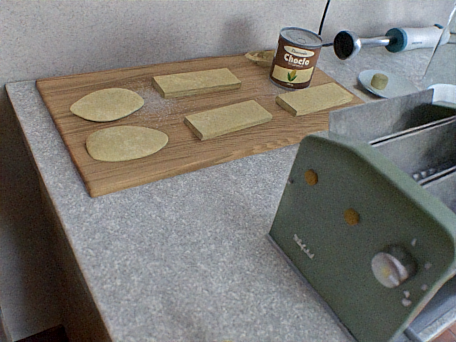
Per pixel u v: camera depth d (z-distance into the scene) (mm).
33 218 838
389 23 1063
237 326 396
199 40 789
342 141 363
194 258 449
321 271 417
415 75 924
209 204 514
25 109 596
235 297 420
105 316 382
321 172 385
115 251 438
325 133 385
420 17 1119
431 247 304
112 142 528
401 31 965
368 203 346
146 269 428
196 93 671
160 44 749
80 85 637
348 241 376
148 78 686
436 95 725
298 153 405
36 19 609
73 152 520
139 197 503
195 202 512
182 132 589
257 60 764
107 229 458
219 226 489
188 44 781
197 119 600
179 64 741
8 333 922
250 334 392
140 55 741
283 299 428
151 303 400
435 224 297
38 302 1005
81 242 439
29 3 590
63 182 500
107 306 389
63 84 632
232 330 392
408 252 321
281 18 862
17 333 1035
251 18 821
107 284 407
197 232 477
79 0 626
